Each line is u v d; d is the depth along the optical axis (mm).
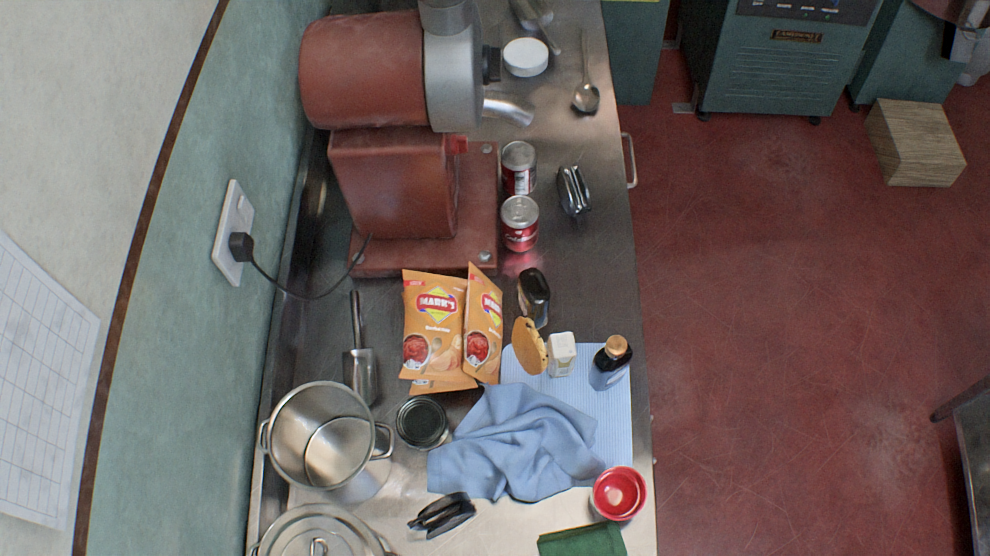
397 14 886
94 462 546
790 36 2037
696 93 2410
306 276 1192
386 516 992
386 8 1191
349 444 1050
